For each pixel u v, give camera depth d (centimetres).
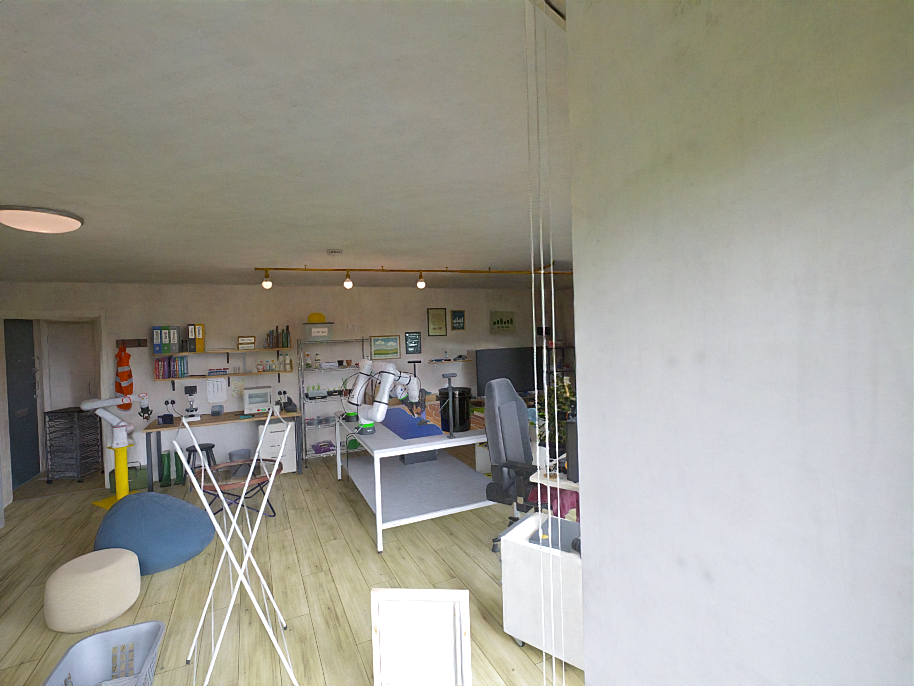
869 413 39.6
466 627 187.9
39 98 120.8
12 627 257.3
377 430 394.3
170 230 270.3
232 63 108.3
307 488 475.6
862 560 40.4
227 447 551.8
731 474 51.2
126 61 106.1
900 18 36.8
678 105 55.6
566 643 207.0
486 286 681.3
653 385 60.7
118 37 97.7
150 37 98.0
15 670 223.2
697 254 54.0
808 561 44.4
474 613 256.1
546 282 651.3
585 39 69.9
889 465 38.5
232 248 330.5
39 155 157.2
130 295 507.6
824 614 43.3
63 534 380.8
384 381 374.9
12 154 155.6
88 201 209.9
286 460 522.8
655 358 60.2
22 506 450.3
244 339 543.1
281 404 544.0
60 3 87.4
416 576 297.0
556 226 293.7
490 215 259.9
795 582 45.5
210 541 343.2
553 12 91.0
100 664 207.7
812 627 44.3
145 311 513.9
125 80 113.8
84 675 202.7
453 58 109.2
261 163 171.0
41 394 578.1
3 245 295.7
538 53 108.3
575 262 74.0
